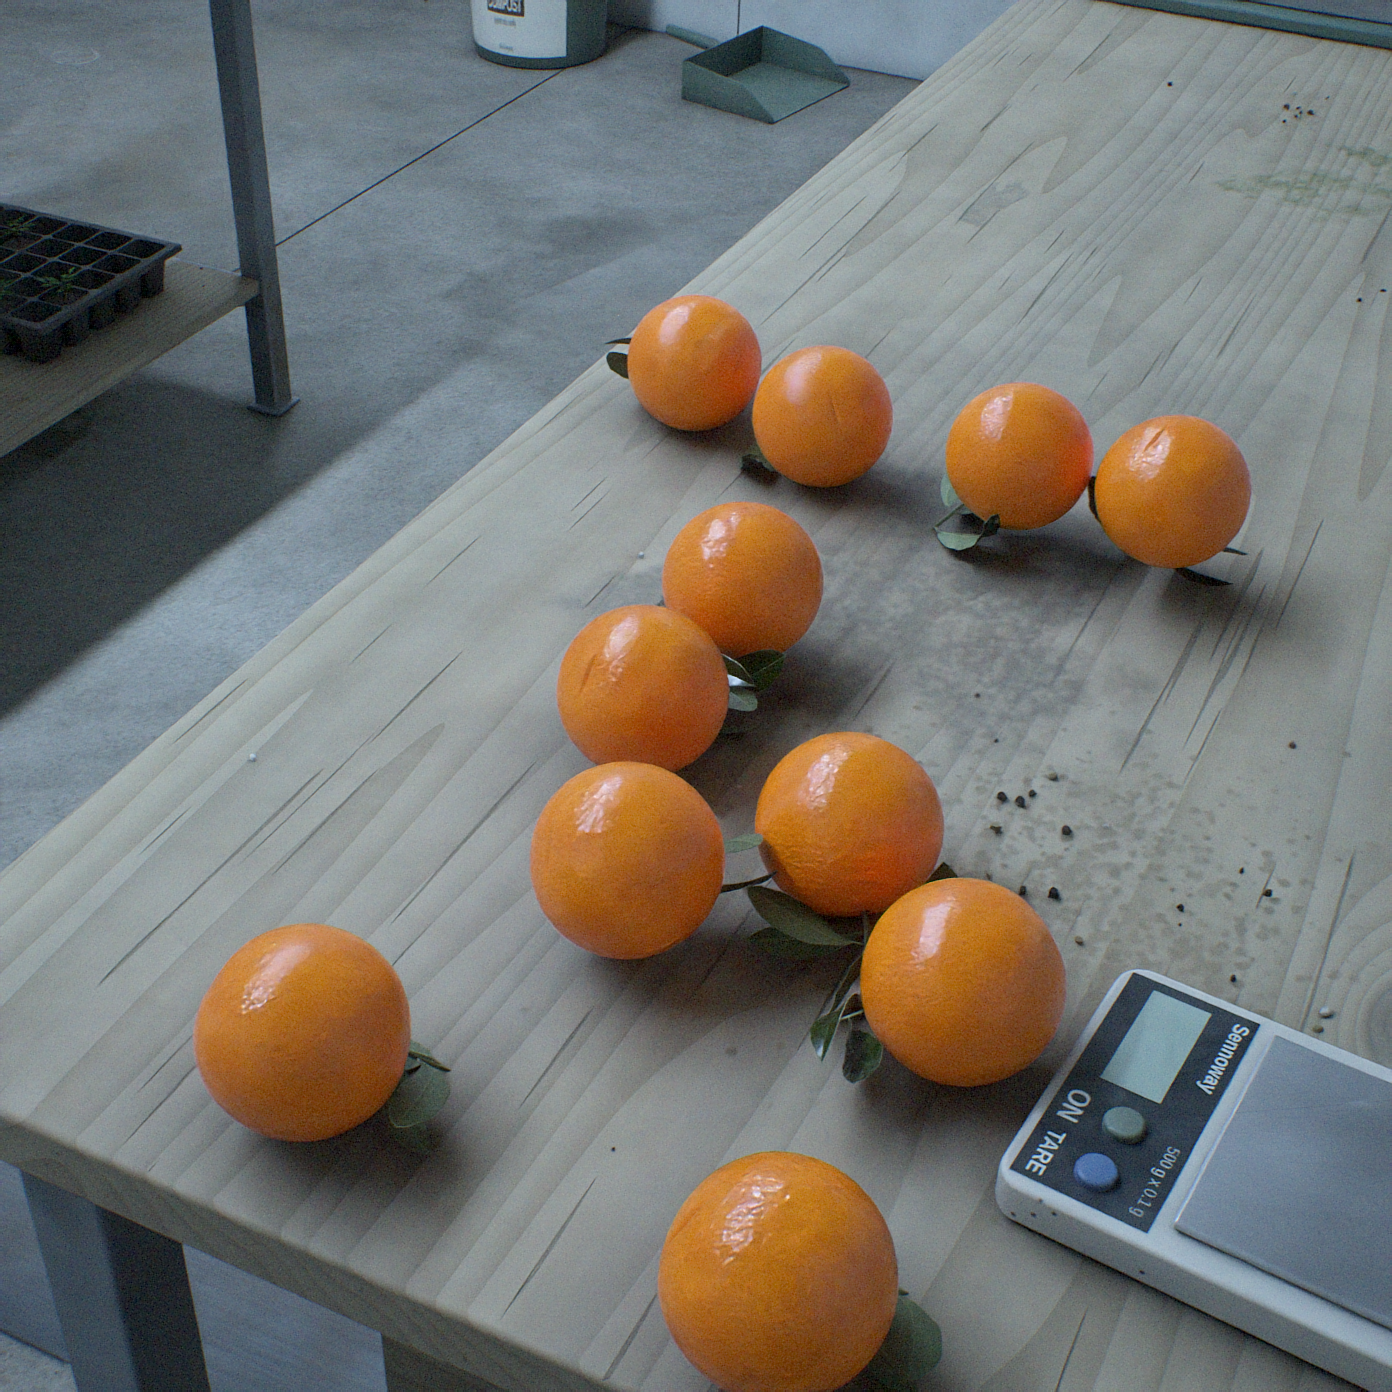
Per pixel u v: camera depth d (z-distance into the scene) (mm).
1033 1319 577
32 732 2176
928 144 1315
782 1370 518
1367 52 1490
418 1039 659
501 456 969
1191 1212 581
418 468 2656
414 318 3015
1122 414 1021
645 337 958
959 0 3799
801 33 3975
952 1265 591
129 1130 624
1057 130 1343
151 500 2571
